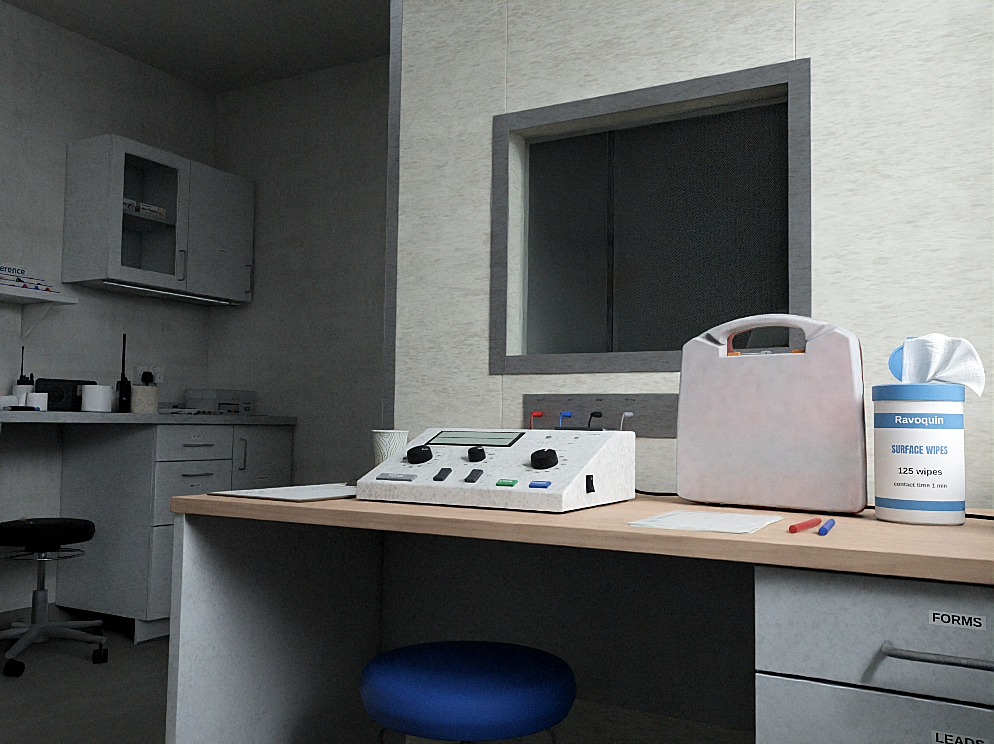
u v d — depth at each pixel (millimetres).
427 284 2117
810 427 1322
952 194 1575
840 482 1290
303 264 4178
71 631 3234
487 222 2045
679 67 1838
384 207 3962
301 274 4180
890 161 1628
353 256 4033
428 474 1402
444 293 2092
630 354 1849
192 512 1433
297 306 4181
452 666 1379
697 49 1822
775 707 993
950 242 1572
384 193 3967
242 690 1555
